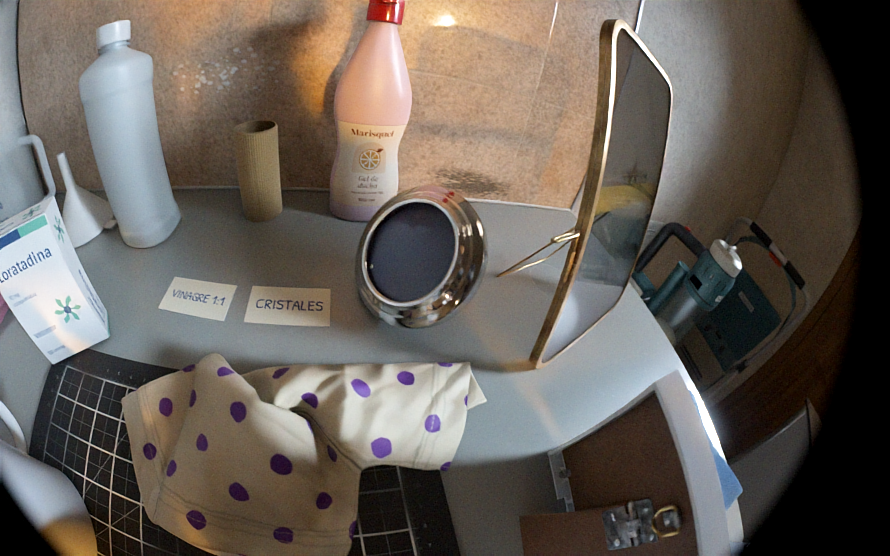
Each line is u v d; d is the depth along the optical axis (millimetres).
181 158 279
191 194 295
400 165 332
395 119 240
